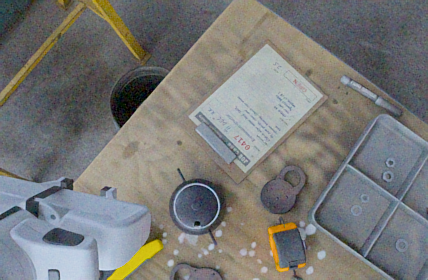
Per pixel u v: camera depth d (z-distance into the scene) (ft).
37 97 5.321
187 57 2.484
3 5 5.152
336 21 5.581
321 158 2.366
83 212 1.323
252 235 2.274
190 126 2.383
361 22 5.583
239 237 2.271
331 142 2.385
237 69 2.457
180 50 5.471
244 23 2.533
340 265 2.244
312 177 2.343
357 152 2.361
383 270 2.227
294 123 2.391
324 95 2.429
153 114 2.409
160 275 2.226
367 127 2.348
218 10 5.596
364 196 2.310
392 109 2.377
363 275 2.234
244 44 2.504
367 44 5.517
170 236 2.269
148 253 2.169
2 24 5.350
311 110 2.410
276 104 2.413
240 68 2.456
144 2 5.611
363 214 2.289
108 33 5.513
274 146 2.364
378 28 5.568
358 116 2.419
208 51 2.493
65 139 5.211
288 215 2.298
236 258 2.248
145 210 1.365
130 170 2.341
